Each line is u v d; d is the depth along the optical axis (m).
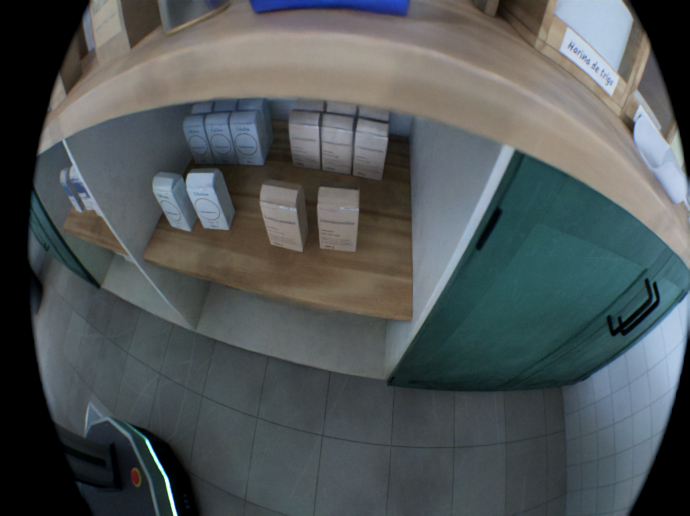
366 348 0.816
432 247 0.402
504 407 0.835
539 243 0.247
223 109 0.583
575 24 0.177
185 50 0.127
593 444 0.574
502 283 0.312
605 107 0.205
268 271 0.507
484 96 0.138
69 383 0.577
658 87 0.161
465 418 0.818
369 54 0.133
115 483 0.337
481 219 0.252
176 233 0.529
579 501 0.534
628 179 0.135
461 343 0.474
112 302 0.852
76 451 0.223
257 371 0.843
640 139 0.182
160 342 0.825
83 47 0.376
